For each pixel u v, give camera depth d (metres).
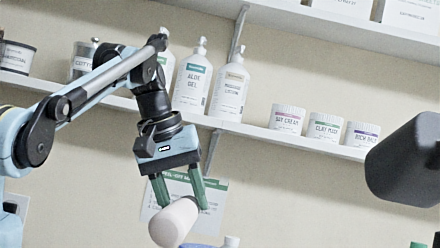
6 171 0.553
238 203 1.566
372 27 1.391
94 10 1.558
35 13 1.546
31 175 1.529
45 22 1.547
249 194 1.569
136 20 1.565
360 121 1.599
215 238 1.558
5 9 1.541
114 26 1.560
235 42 1.500
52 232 1.527
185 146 0.894
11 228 0.589
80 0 1.556
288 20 1.463
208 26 1.579
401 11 1.474
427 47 1.437
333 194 1.586
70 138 1.540
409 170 0.412
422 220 1.601
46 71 1.542
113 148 1.547
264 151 1.577
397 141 0.420
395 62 1.613
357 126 1.468
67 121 0.641
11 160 0.554
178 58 1.569
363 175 1.594
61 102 0.568
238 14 1.511
